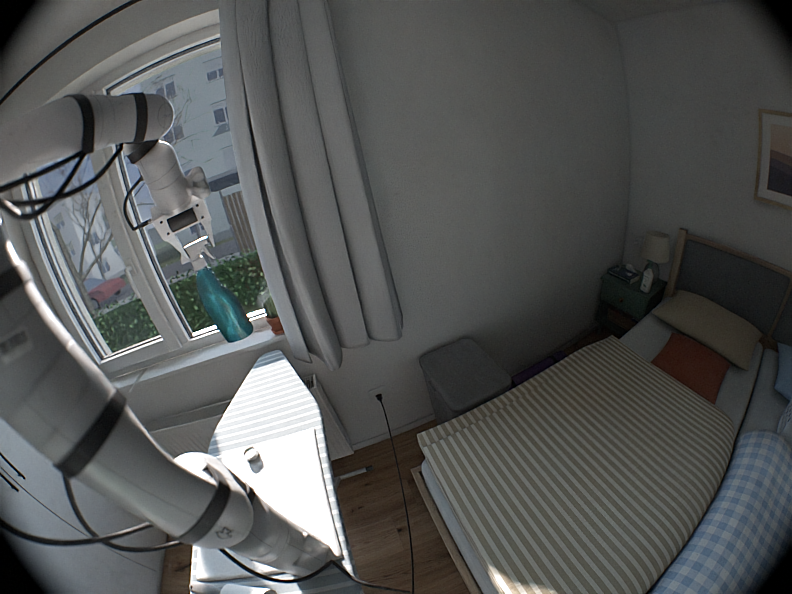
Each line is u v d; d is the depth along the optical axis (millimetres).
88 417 95
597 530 401
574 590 291
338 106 643
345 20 637
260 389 778
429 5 684
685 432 499
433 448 762
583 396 787
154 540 686
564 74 970
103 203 608
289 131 656
